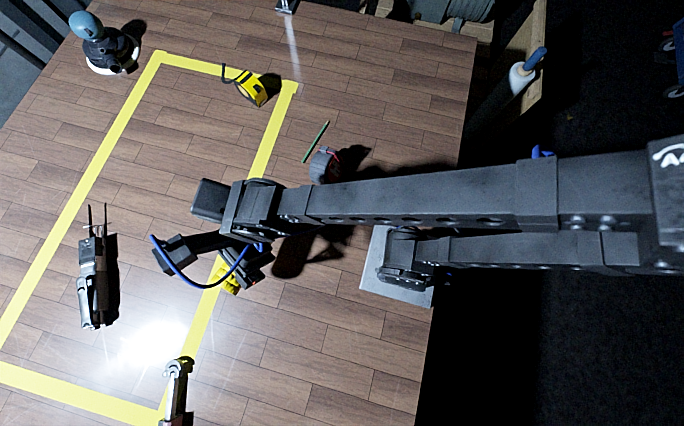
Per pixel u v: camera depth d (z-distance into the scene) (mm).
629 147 1669
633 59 1858
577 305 1410
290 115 742
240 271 443
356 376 566
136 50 793
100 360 573
